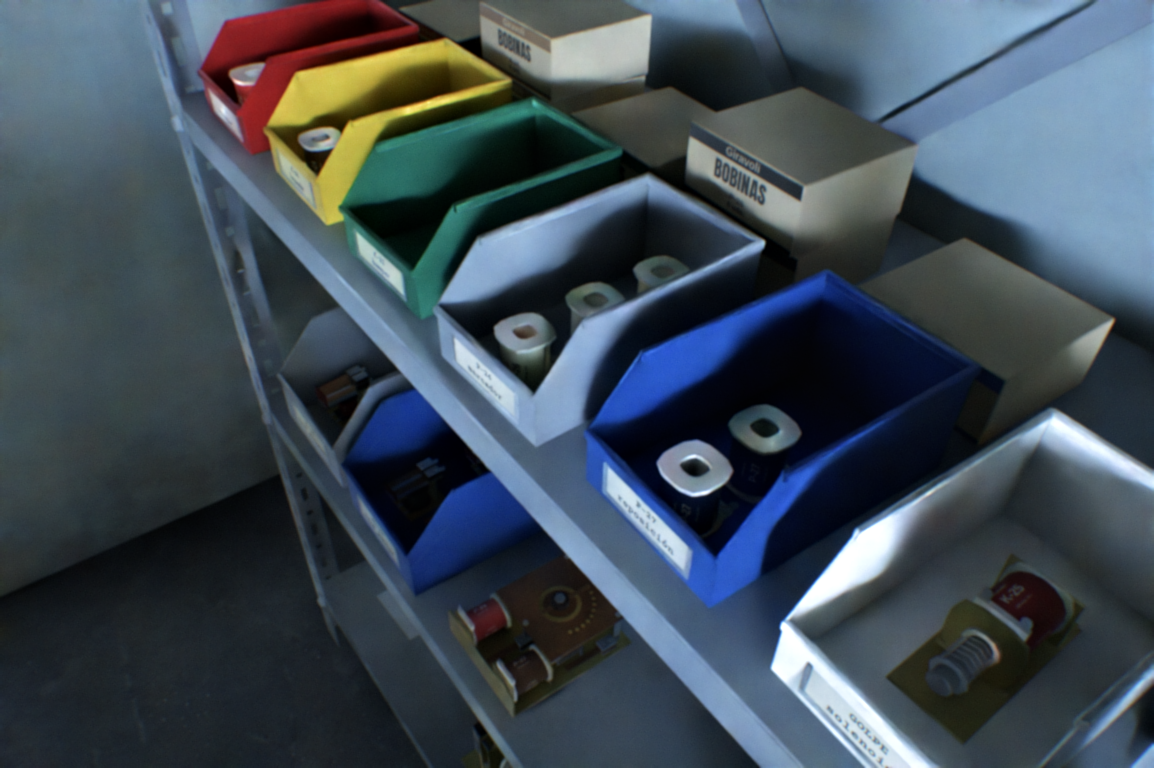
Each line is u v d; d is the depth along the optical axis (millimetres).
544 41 699
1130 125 537
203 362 1453
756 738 394
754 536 409
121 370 1376
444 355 560
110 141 1183
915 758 334
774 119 592
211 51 788
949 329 508
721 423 518
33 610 1455
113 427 1423
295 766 1269
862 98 684
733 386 518
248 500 1635
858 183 555
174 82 837
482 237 528
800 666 382
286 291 1471
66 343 1301
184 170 1262
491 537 903
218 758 1276
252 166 743
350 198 624
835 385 538
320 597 1351
